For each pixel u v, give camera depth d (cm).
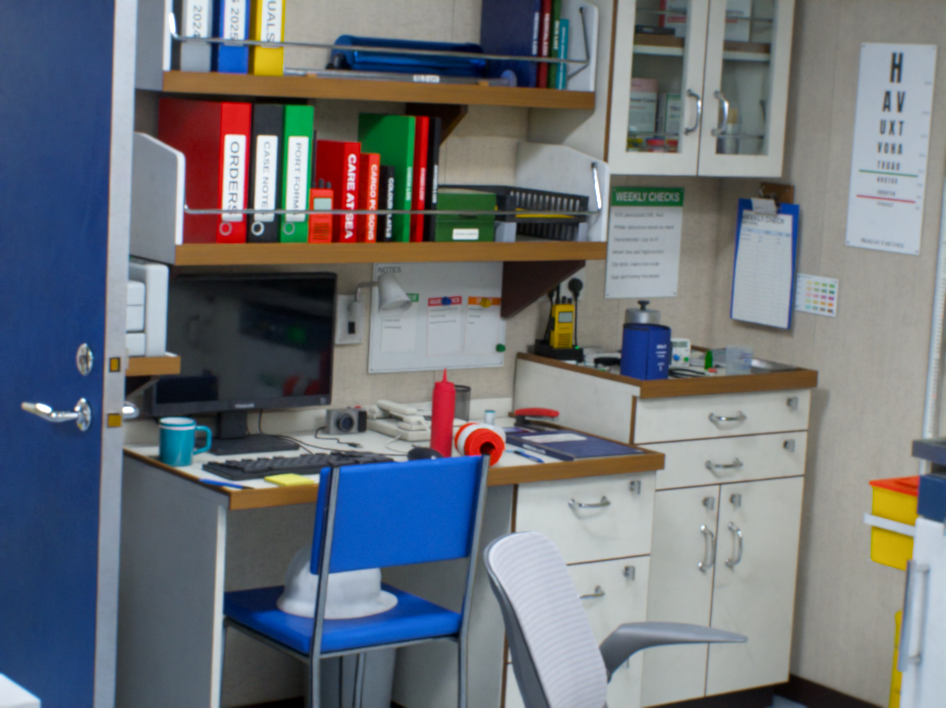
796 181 551.4
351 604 445.6
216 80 445.0
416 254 472.9
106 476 351.2
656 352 508.0
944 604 436.5
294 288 478.4
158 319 431.6
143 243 447.9
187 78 440.8
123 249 346.9
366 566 432.3
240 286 469.8
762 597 538.5
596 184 504.6
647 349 507.8
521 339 541.1
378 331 513.1
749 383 521.4
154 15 439.9
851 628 541.6
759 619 539.0
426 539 440.0
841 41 536.5
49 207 362.5
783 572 541.8
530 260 492.9
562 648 350.5
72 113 353.8
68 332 358.3
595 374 514.5
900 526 452.9
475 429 468.4
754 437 528.3
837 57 537.9
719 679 533.4
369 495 428.0
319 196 461.7
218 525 426.4
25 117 369.0
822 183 543.8
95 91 346.6
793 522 541.3
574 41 510.8
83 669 358.7
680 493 515.7
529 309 541.2
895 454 527.1
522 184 529.6
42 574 370.6
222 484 425.3
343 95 464.6
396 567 510.0
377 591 452.3
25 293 371.8
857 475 537.8
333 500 419.9
